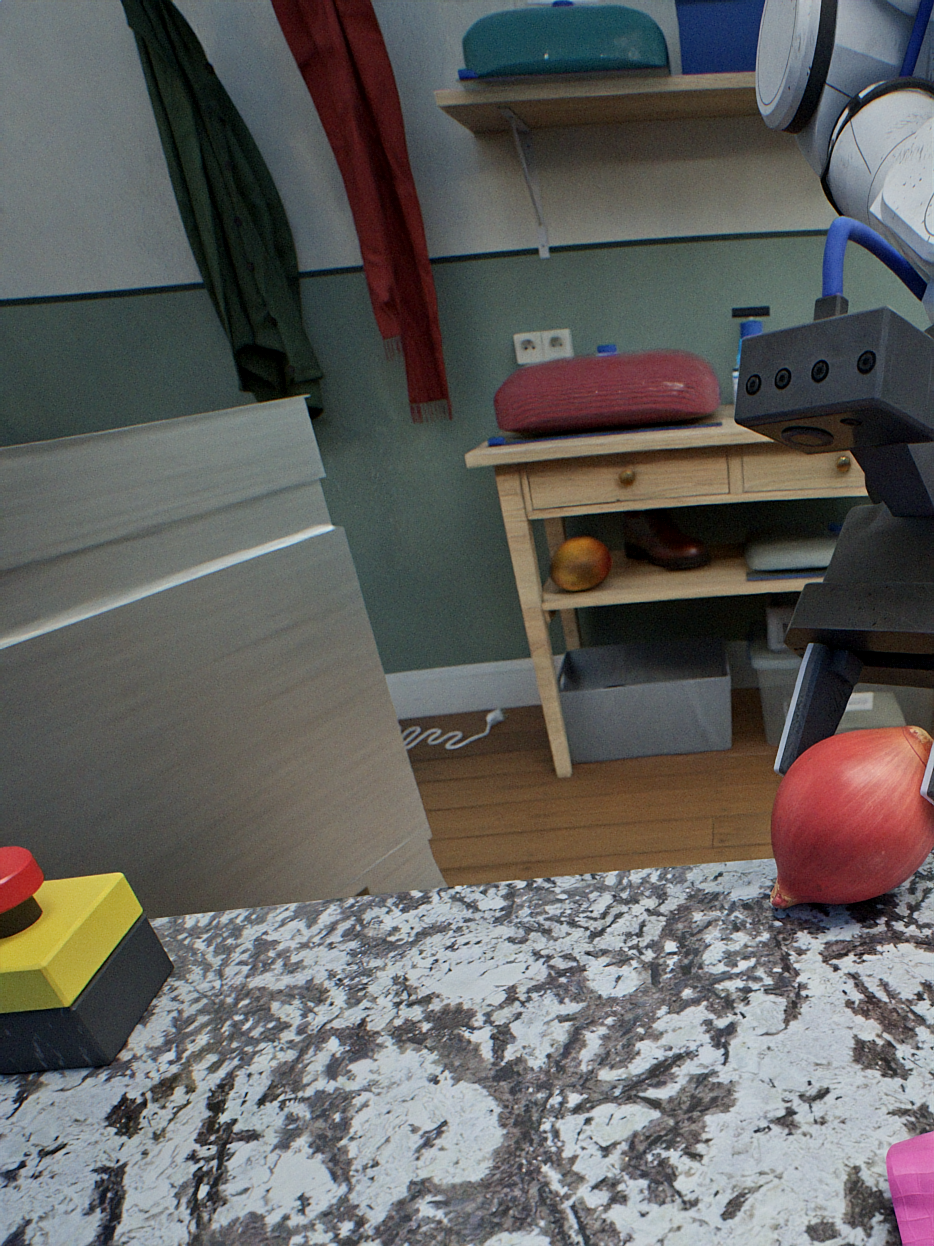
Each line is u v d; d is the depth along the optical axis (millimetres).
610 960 382
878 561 374
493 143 1775
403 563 2356
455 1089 326
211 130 1620
